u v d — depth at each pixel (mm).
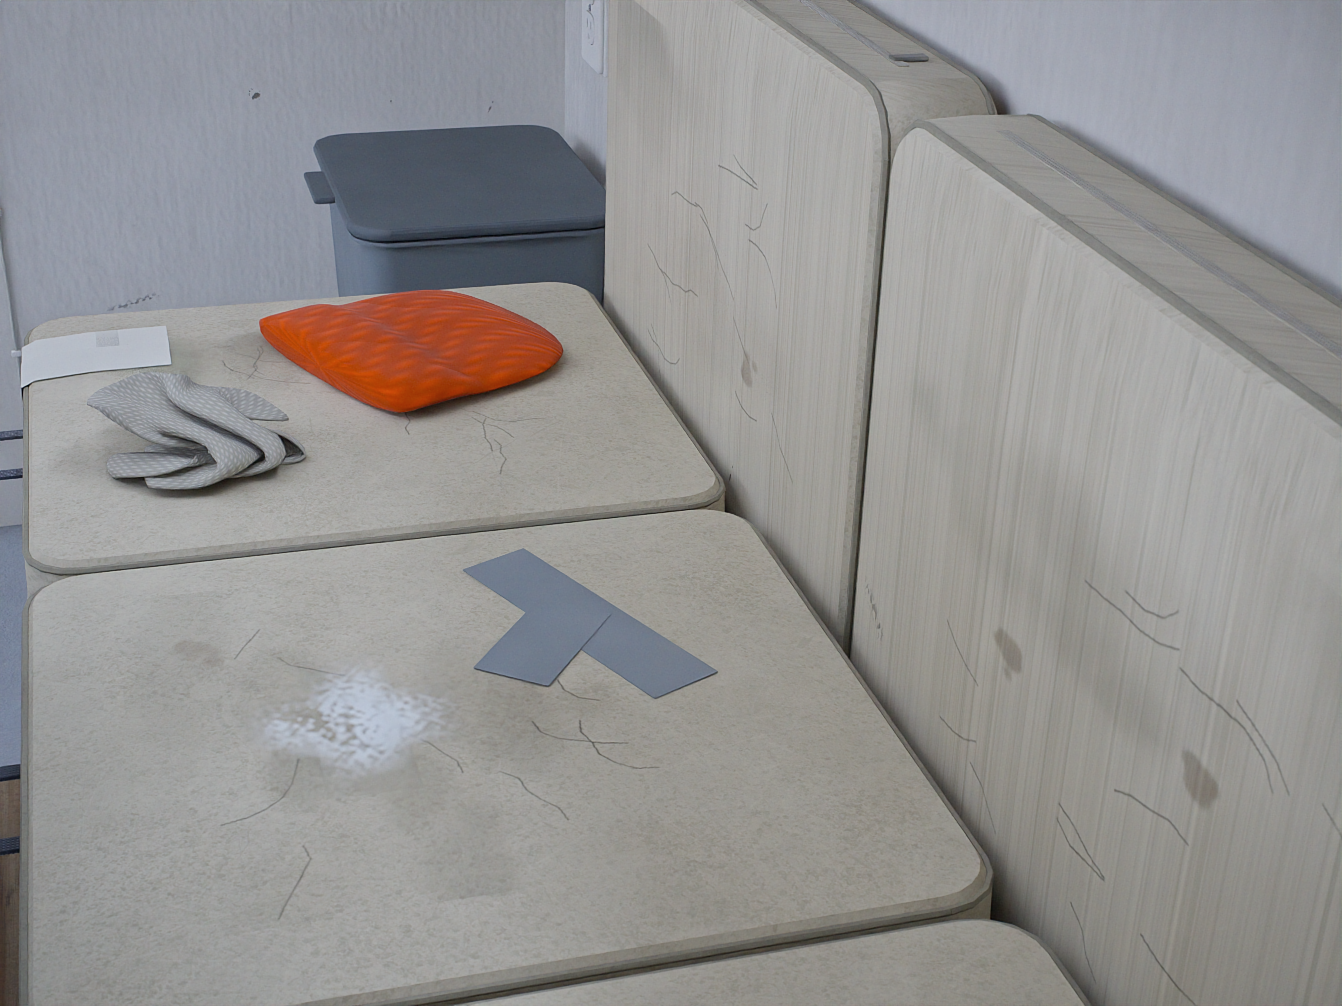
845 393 1177
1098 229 888
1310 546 720
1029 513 942
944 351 1021
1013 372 944
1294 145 862
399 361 1468
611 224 1675
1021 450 944
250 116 2099
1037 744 959
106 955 904
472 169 1972
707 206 1395
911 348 1064
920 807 1030
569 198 1898
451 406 1461
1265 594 752
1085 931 930
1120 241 874
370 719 1081
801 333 1232
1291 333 779
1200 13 923
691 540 1286
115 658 1132
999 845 1017
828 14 1251
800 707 1108
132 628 1162
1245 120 896
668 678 1128
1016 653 972
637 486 1358
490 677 1124
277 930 921
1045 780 955
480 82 2154
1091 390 871
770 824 1007
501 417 1446
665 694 1114
